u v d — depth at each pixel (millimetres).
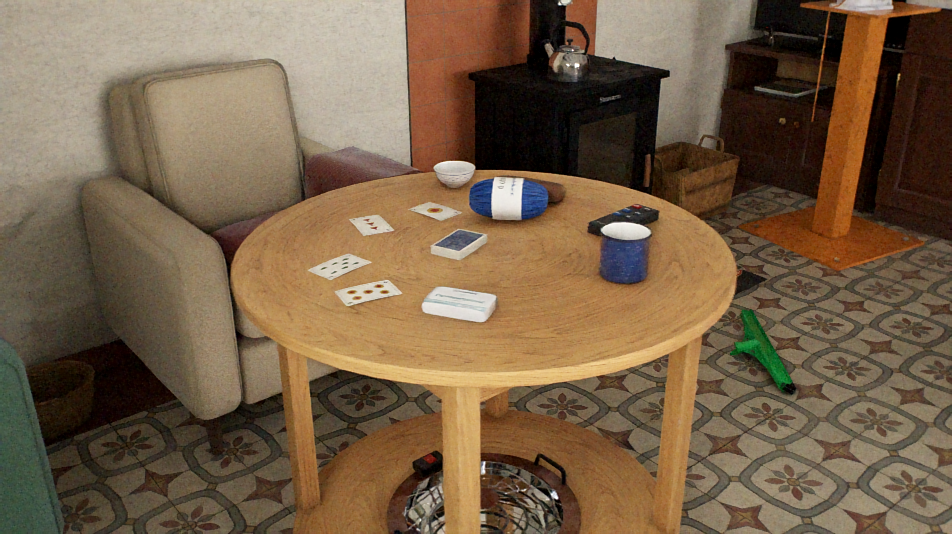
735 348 2725
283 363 1745
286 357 1724
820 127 3854
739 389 2542
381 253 1586
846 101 3327
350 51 2854
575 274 1500
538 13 3016
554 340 1291
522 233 1669
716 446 2292
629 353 1256
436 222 1723
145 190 2402
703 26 3976
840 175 3421
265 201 2492
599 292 1436
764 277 3233
